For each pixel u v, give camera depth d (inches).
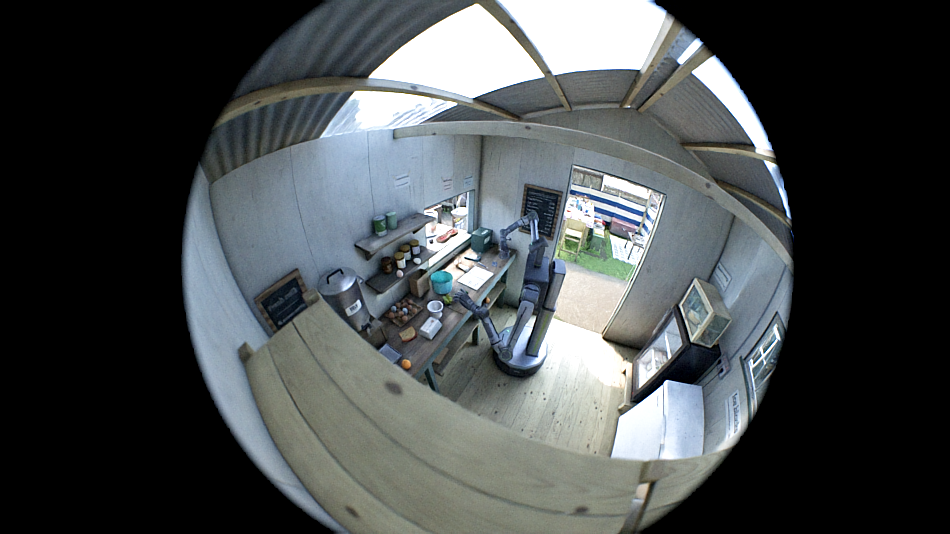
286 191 24.12
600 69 26.56
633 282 77.24
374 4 5.01
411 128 39.71
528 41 16.41
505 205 90.45
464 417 10.49
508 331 88.91
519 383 77.57
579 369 82.56
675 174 21.67
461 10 9.95
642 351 67.48
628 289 81.42
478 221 100.84
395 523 3.49
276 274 25.94
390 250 55.93
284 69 6.13
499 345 54.19
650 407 42.10
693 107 19.82
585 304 120.51
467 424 10.11
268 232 22.66
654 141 49.01
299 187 26.54
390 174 47.08
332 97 18.71
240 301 15.64
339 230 38.79
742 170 18.17
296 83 9.64
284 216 25.29
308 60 7.78
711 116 16.26
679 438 23.33
